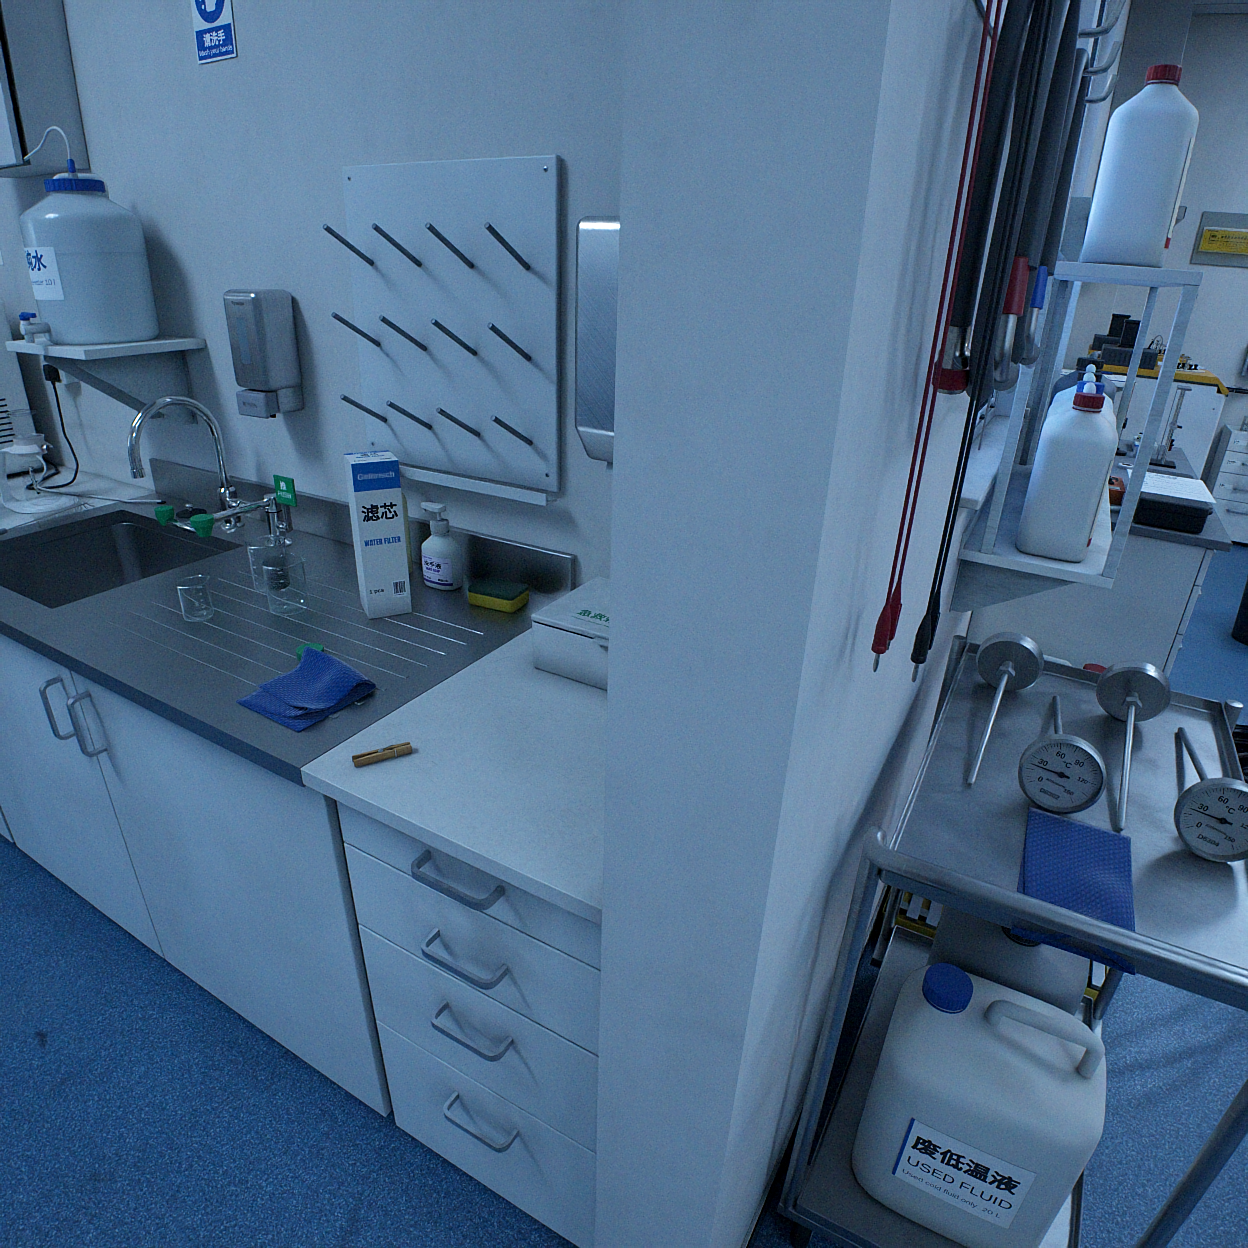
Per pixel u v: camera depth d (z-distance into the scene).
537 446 1.333
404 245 1.316
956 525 1.256
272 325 1.476
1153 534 2.043
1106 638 2.205
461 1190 1.285
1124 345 3.552
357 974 1.150
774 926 0.669
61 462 2.212
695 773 0.598
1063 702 1.211
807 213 0.416
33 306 1.999
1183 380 3.368
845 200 0.404
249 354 1.492
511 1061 1.018
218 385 1.723
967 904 0.803
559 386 1.277
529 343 1.266
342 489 1.640
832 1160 1.209
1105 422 1.284
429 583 1.461
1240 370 4.685
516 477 1.379
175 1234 1.188
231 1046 1.506
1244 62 4.129
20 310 2.040
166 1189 1.251
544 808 0.890
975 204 0.532
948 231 0.619
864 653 0.734
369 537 1.272
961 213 0.654
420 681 1.143
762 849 0.592
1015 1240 1.041
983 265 0.847
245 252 1.532
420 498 1.536
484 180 1.197
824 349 0.438
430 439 1.446
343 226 1.386
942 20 0.454
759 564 0.507
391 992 1.113
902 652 1.005
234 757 1.088
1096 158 3.589
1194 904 0.815
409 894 0.987
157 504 1.888
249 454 1.754
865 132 0.387
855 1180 1.180
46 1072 1.422
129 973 1.646
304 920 1.168
